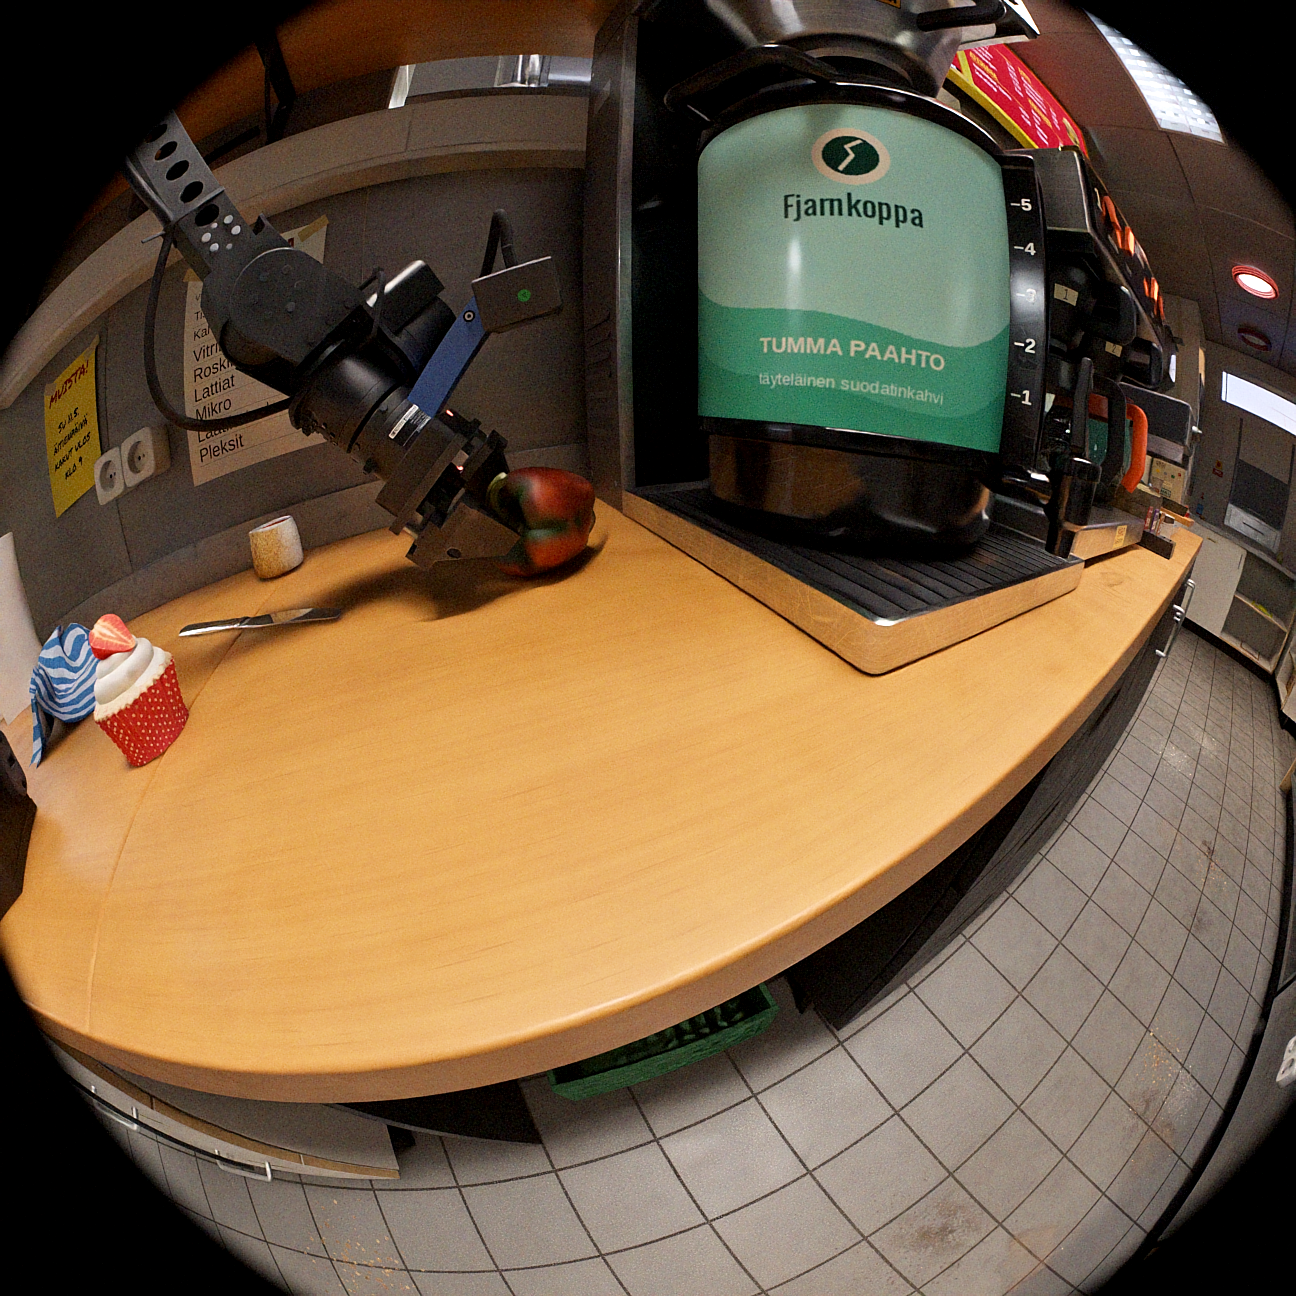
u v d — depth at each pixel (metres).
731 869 0.119
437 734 0.165
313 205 0.225
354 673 0.201
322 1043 0.060
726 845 0.126
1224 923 0.541
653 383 0.387
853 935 0.530
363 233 0.289
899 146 0.129
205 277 0.085
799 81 0.119
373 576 0.326
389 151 0.209
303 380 0.195
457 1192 0.344
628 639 0.229
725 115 0.157
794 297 0.207
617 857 0.122
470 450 0.238
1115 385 0.300
